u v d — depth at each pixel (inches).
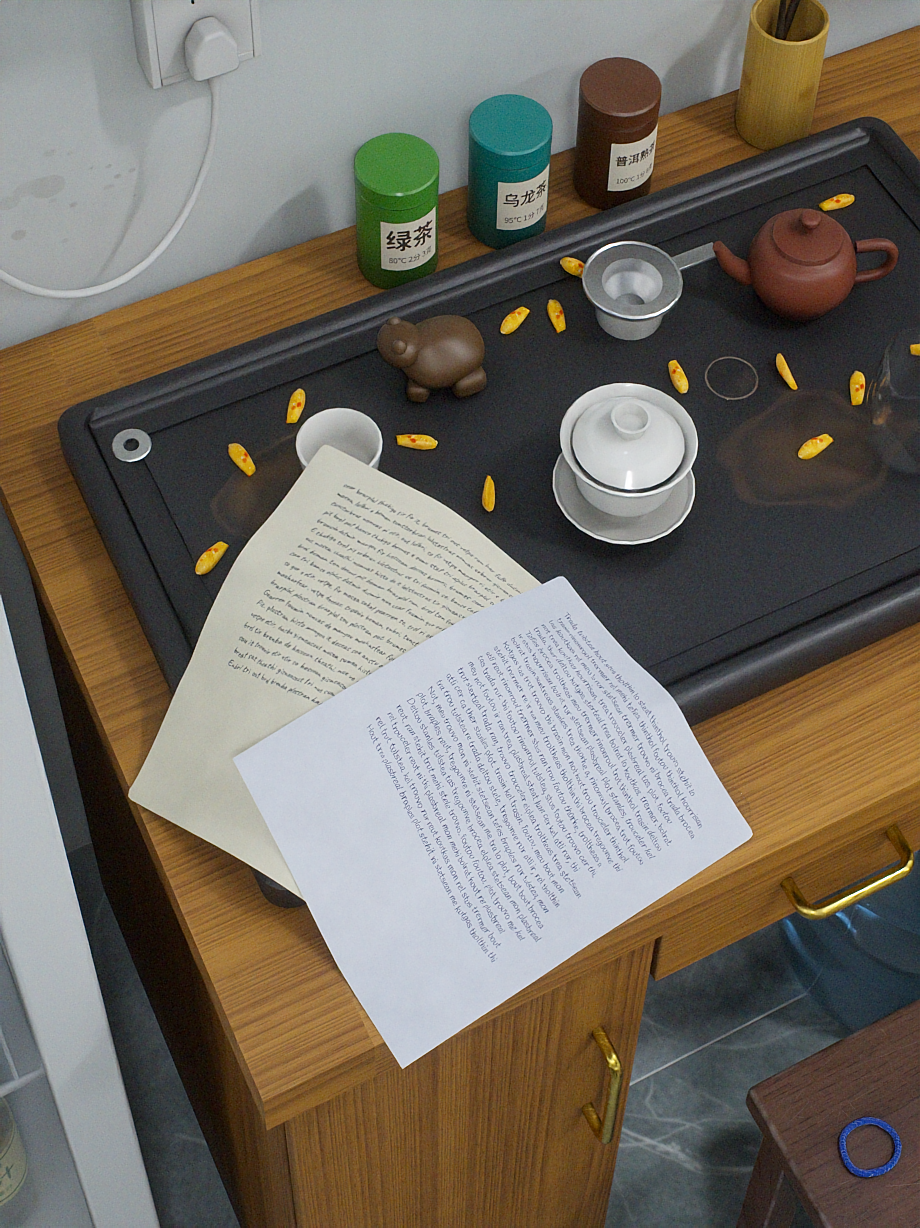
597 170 64.71
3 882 46.01
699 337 61.41
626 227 63.87
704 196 64.70
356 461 55.85
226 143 61.83
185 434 58.63
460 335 58.92
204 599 55.38
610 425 55.46
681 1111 78.45
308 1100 49.30
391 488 55.36
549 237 63.12
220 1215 75.59
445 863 51.17
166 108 59.81
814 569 56.46
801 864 53.86
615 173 64.58
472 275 62.25
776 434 59.27
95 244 62.12
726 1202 76.43
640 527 56.66
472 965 50.25
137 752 53.55
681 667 54.43
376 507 54.96
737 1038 80.26
